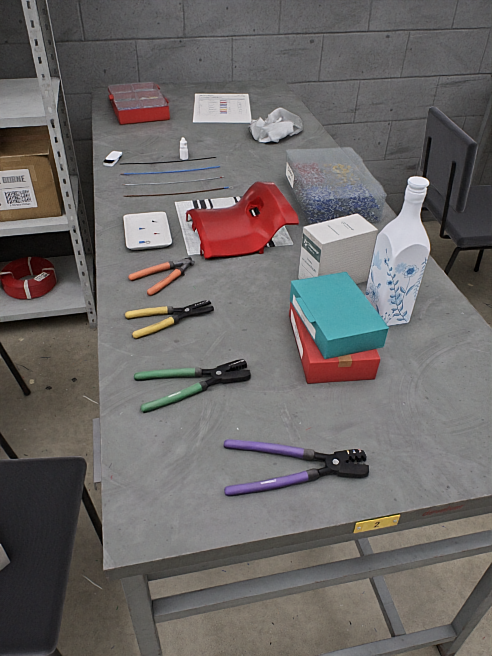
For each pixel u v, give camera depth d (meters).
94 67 2.272
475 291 2.662
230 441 0.901
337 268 1.198
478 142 2.729
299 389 1.010
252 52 2.364
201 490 0.847
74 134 2.428
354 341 0.983
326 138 1.887
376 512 0.825
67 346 2.312
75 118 2.386
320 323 0.994
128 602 0.861
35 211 2.062
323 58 2.443
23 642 1.030
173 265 1.276
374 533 0.970
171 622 1.500
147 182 1.614
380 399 0.995
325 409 0.975
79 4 2.119
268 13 2.279
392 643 1.334
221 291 1.227
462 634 1.343
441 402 0.993
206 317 1.158
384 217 1.489
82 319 2.444
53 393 2.113
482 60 2.603
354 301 1.044
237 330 1.129
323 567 0.989
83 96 2.335
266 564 1.627
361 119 2.667
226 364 1.033
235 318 1.158
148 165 1.699
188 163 1.716
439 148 2.140
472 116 2.782
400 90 2.614
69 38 2.185
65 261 2.571
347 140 2.723
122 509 0.820
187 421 0.948
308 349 1.011
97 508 1.753
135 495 0.838
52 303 2.335
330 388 1.013
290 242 1.383
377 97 2.612
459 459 0.901
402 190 2.982
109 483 0.853
